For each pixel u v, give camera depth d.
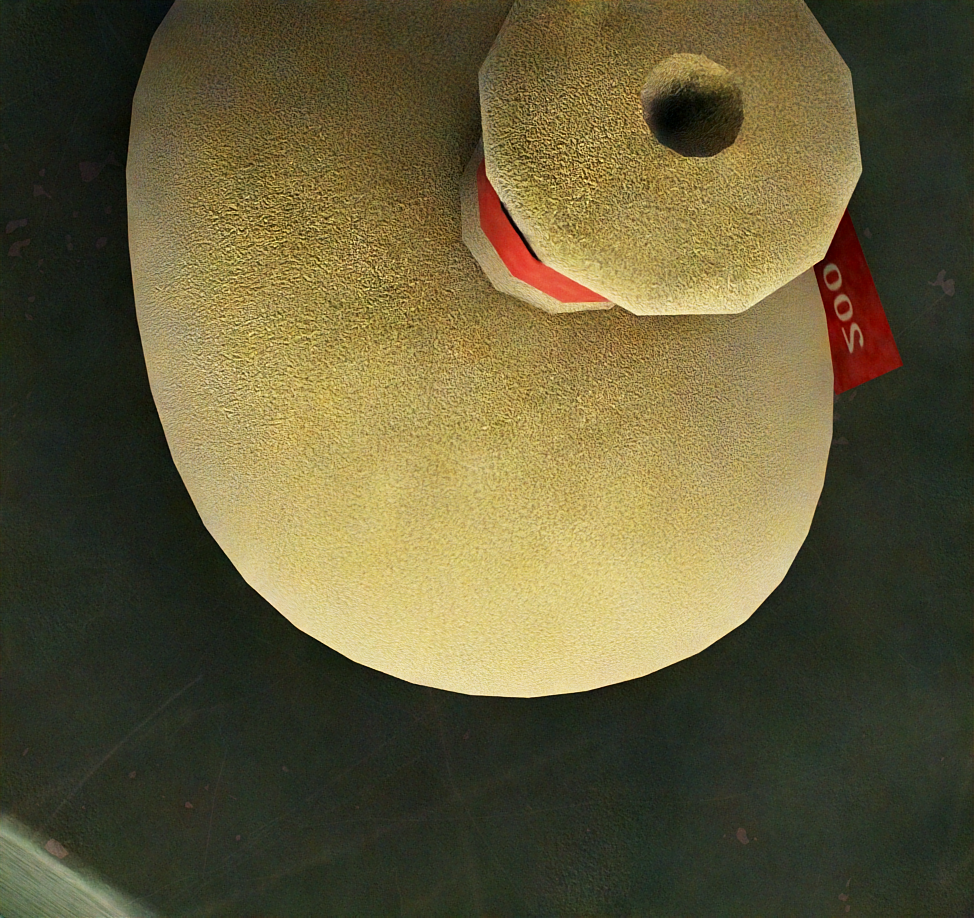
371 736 0.375
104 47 0.381
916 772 0.398
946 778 0.399
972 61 0.421
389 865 0.373
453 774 0.378
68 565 0.367
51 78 0.378
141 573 0.370
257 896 0.367
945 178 0.416
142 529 0.371
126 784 0.365
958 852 0.398
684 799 0.387
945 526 0.406
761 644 0.394
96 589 0.368
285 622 0.375
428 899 0.374
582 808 0.382
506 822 0.379
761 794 0.390
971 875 0.398
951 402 0.410
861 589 0.400
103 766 0.364
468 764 0.379
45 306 0.373
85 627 0.367
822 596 0.398
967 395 0.411
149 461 0.373
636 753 0.386
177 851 0.365
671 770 0.387
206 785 0.368
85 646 0.366
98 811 0.363
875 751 0.397
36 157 0.376
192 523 0.373
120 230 0.377
